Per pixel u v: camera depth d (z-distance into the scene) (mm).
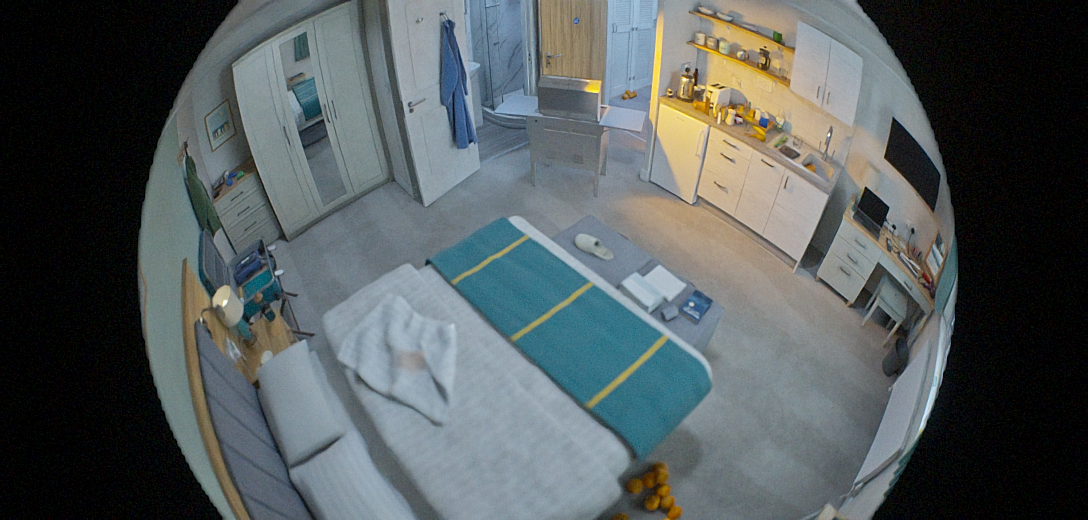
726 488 1902
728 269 3049
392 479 1481
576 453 1451
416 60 2727
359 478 1343
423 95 2976
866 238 2277
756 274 3006
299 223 3364
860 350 2416
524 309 2004
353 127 3260
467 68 3209
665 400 1638
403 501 1413
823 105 2224
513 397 1635
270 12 2173
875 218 2304
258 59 2106
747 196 3023
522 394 1641
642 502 1909
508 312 1989
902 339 2123
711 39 2806
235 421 1164
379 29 2509
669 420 1631
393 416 1556
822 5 1761
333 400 1727
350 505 1224
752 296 2857
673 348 1822
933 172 1472
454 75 2949
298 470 1365
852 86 1881
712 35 2804
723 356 2526
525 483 1378
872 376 2231
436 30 2709
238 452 1006
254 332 1985
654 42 5015
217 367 1285
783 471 1903
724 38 2845
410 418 1557
